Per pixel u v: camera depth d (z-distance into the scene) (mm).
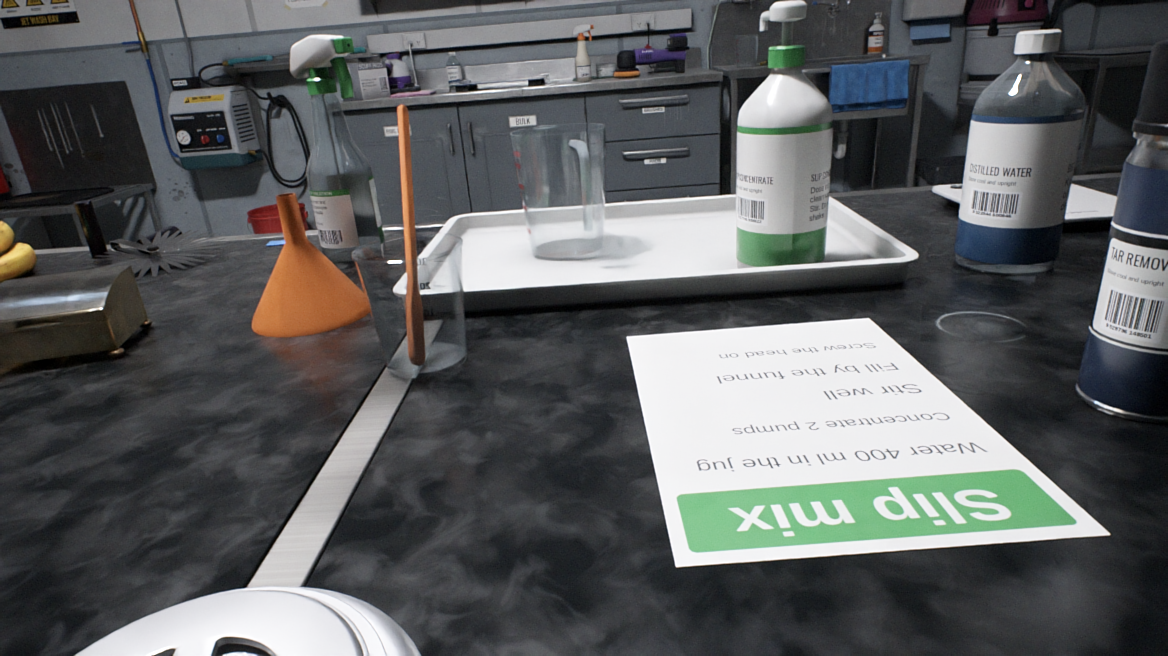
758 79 3838
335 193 891
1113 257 426
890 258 731
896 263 671
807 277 686
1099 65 3295
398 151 3366
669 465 429
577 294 696
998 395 478
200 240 1048
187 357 656
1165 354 416
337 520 405
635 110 3278
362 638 121
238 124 3756
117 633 124
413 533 387
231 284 873
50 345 652
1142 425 431
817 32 3736
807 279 687
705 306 677
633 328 639
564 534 377
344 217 904
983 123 667
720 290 692
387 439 486
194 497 437
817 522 369
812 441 442
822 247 722
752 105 682
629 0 3697
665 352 584
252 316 752
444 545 376
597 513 391
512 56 3813
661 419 481
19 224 4209
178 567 375
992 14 3418
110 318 662
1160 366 419
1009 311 610
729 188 3758
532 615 324
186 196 4130
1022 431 435
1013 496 377
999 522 358
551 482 423
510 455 454
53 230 4220
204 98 3690
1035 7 3360
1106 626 294
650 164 3371
